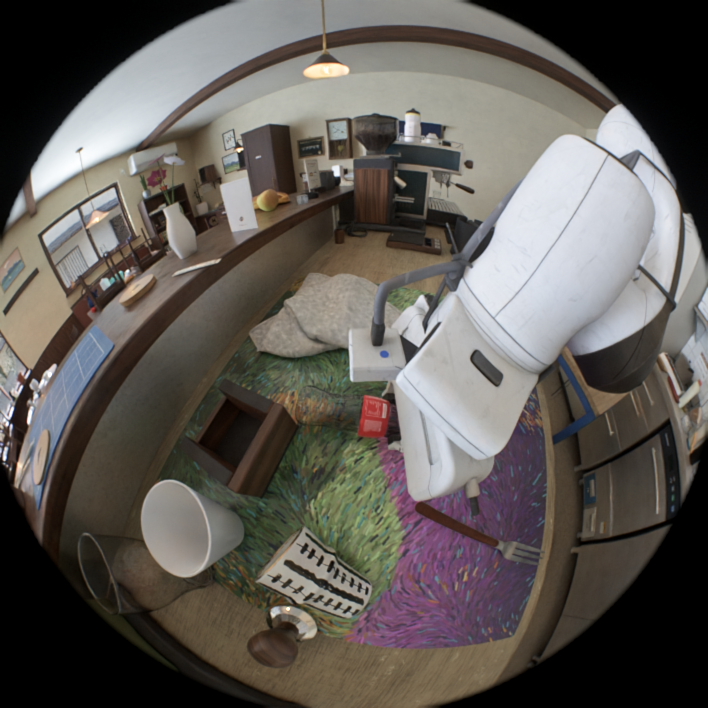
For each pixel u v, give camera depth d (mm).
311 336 335
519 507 165
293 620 89
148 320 198
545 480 178
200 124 1408
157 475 200
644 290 50
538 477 184
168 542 98
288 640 53
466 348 93
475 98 859
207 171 2048
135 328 184
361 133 492
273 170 1831
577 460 762
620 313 63
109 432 145
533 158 1092
